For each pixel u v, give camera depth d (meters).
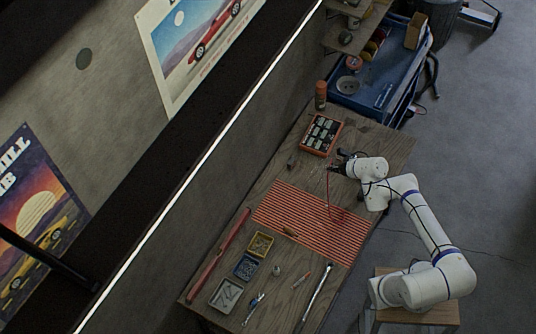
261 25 1.409
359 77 3.826
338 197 3.285
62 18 1.488
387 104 3.628
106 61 1.717
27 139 1.552
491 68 4.867
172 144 1.236
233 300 2.985
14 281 1.754
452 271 2.273
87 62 1.642
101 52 1.680
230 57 1.359
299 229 3.189
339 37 3.333
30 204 1.673
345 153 2.851
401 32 4.019
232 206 3.222
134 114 1.966
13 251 1.692
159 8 1.842
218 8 2.176
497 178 4.310
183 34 2.032
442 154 4.444
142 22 1.793
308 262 3.086
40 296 1.069
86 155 1.819
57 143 1.671
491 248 4.021
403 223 4.153
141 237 1.132
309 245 3.136
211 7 2.128
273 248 3.138
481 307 3.807
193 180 2.615
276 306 2.967
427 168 4.385
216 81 1.323
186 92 2.221
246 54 1.362
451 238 4.074
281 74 3.057
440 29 4.747
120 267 1.105
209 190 2.830
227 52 1.368
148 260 2.538
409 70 3.829
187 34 2.056
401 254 4.029
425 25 3.854
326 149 3.405
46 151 1.640
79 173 1.825
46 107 1.570
